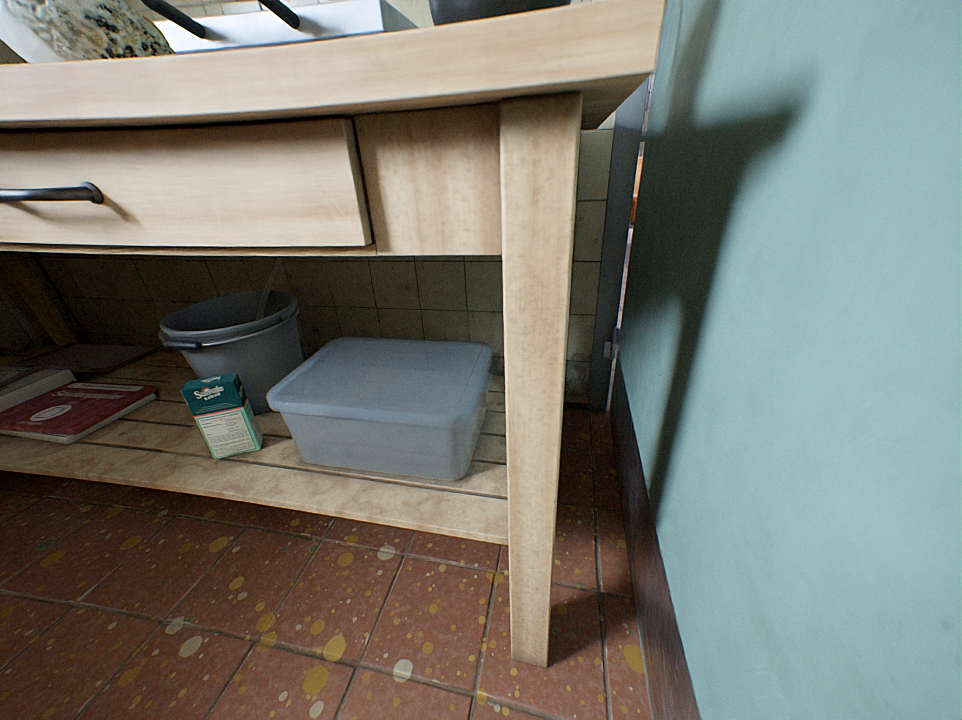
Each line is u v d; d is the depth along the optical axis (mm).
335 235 369
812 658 235
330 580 785
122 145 377
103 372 1213
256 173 359
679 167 569
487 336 1214
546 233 321
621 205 951
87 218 426
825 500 225
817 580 231
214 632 718
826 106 251
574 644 662
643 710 587
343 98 272
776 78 315
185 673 666
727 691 339
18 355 1369
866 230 209
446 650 664
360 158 379
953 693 160
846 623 210
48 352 1352
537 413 406
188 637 713
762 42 346
